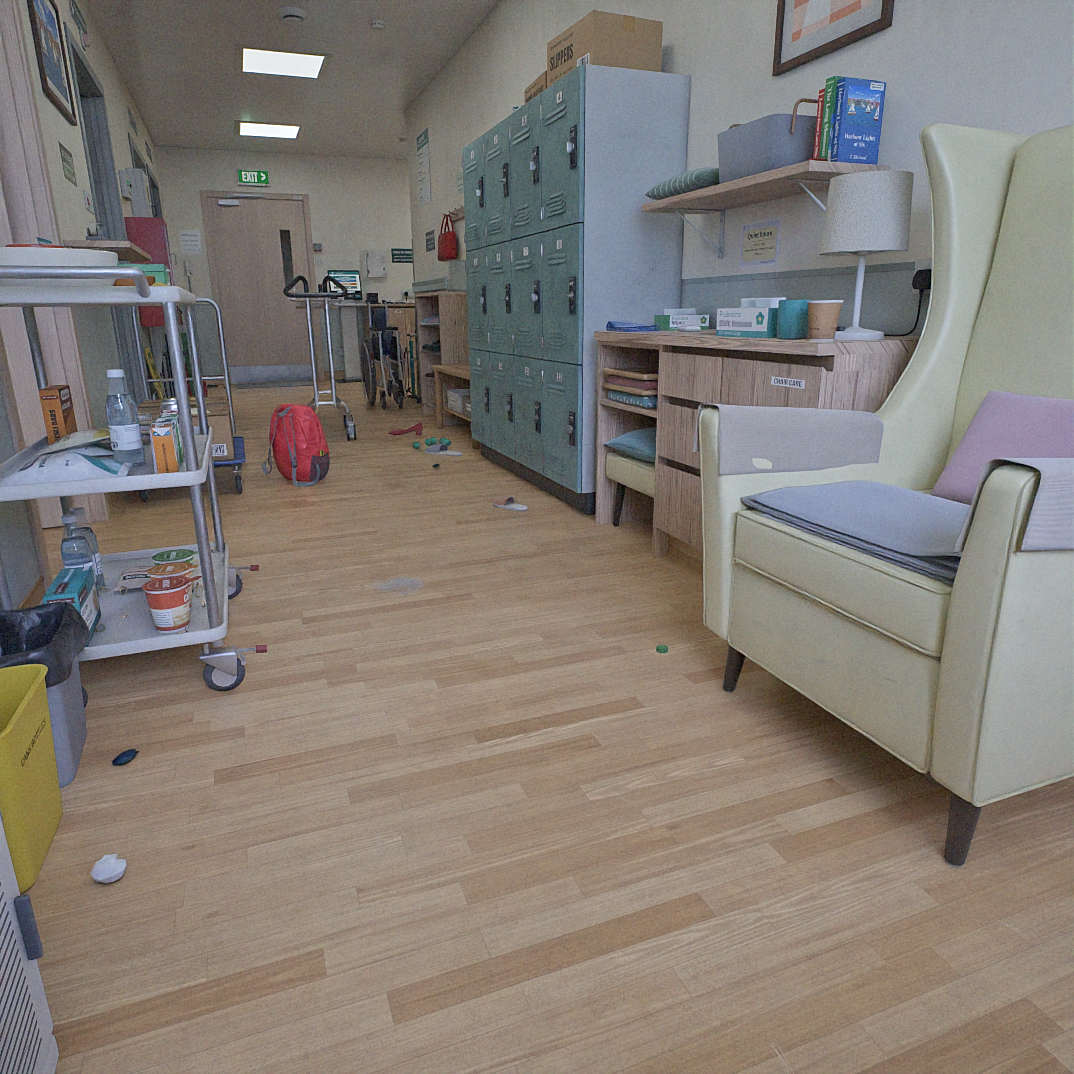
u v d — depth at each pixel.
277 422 3.719
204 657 1.657
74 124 3.463
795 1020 0.905
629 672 1.775
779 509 1.400
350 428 4.946
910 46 1.909
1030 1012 0.911
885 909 1.069
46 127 2.922
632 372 2.577
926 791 1.327
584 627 2.029
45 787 1.204
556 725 1.553
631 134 2.759
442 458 4.372
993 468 0.966
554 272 3.042
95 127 4.550
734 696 1.659
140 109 6.716
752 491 1.519
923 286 1.896
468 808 1.298
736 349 2.001
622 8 3.179
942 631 1.078
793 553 1.344
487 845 1.207
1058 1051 0.863
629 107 2.730
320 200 8.904
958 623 1.025
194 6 4.480
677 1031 0.893
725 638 1.600
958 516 1.296
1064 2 1.559
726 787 1.345
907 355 1.819
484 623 2.063
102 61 4.780
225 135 7.738
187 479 1.523
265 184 8.615
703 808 1.290
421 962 0.992
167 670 1.814
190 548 2.218
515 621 2.073
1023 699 1.028
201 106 6.644
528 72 4.177
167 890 1.122
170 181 8.320
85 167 3.688
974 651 1.009
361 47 5.211
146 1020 0.916
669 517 2.454
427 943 1.022
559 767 1.410
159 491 3.647
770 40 2.375
